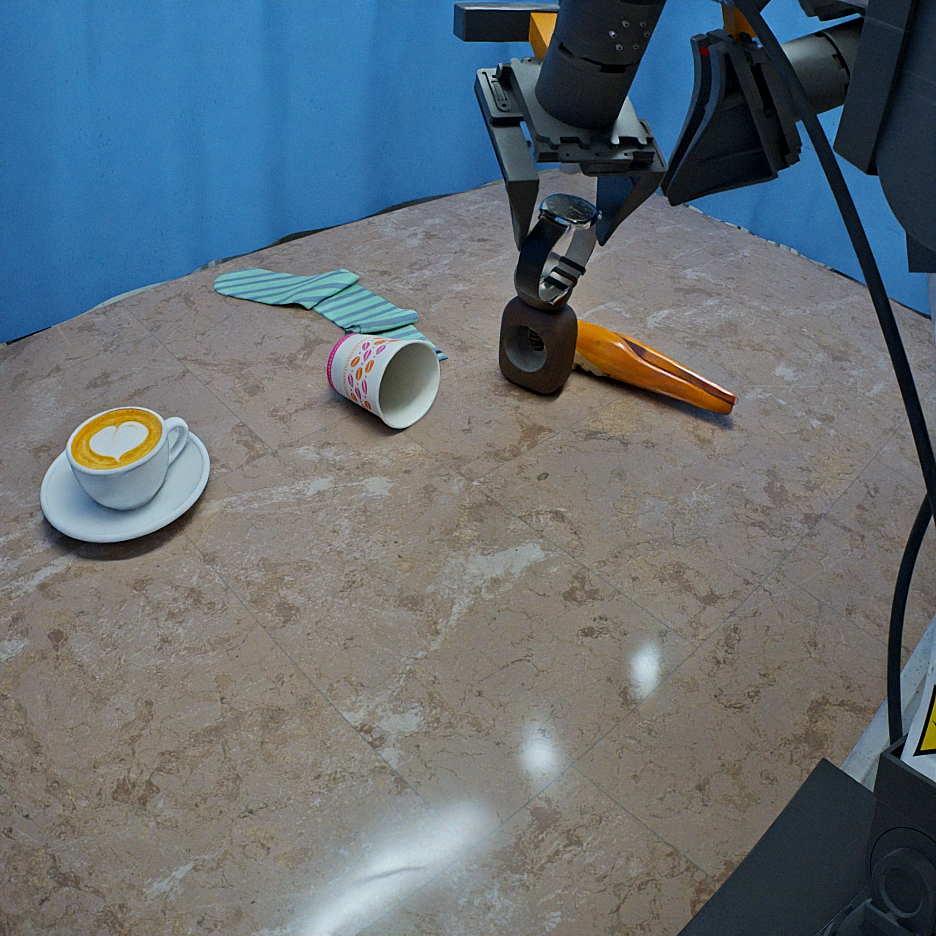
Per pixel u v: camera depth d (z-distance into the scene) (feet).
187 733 1.493
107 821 1.299
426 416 2.431
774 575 1.970
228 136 2.982
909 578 1.022
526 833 1.385
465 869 1.317
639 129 1.533
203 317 2.863
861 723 1.593
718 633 1.808
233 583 1.839
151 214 2.906
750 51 1.401
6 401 2.371
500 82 1.599
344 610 1.804
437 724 1.576
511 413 2.471
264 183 3.224
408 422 2.382
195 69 2.705
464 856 1.339
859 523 2.151
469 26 1.566
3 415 2.308
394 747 1.523
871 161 0.682
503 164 1.530
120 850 1.254
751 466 2.336
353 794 1.428
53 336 2.724
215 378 2.535
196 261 3.185
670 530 2.089
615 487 2.218
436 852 1.342
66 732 1.444
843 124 0.697
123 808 1.329
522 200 1.581
